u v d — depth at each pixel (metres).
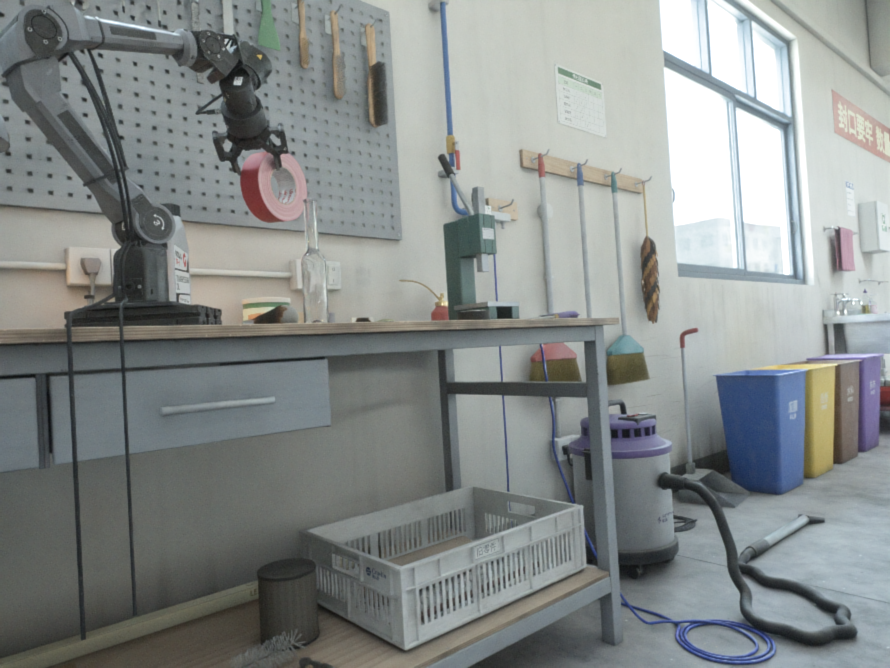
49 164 1.392
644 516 2.030
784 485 2.981
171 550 1.537
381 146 2.004
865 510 2.643
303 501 1.779
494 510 1.854
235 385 0.974
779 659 1.491
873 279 5.569
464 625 1.344
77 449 0.827
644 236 3.064
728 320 3.623
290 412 1.033
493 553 1.412
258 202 1.273
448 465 2.070
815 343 4.533
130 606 1.471
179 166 1.580
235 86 1.091
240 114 1.129
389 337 1.179
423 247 2.124
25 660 1.241
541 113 2.584
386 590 1.283
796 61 4.622
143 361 0.891
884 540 2.265
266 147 1.221
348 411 1.894
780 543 2.297
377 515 1.686
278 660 1.237
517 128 2.479
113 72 1.489
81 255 1.404
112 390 0.859
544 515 1.709
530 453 2.429
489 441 2.284
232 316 1.671
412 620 1.253
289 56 1.802
